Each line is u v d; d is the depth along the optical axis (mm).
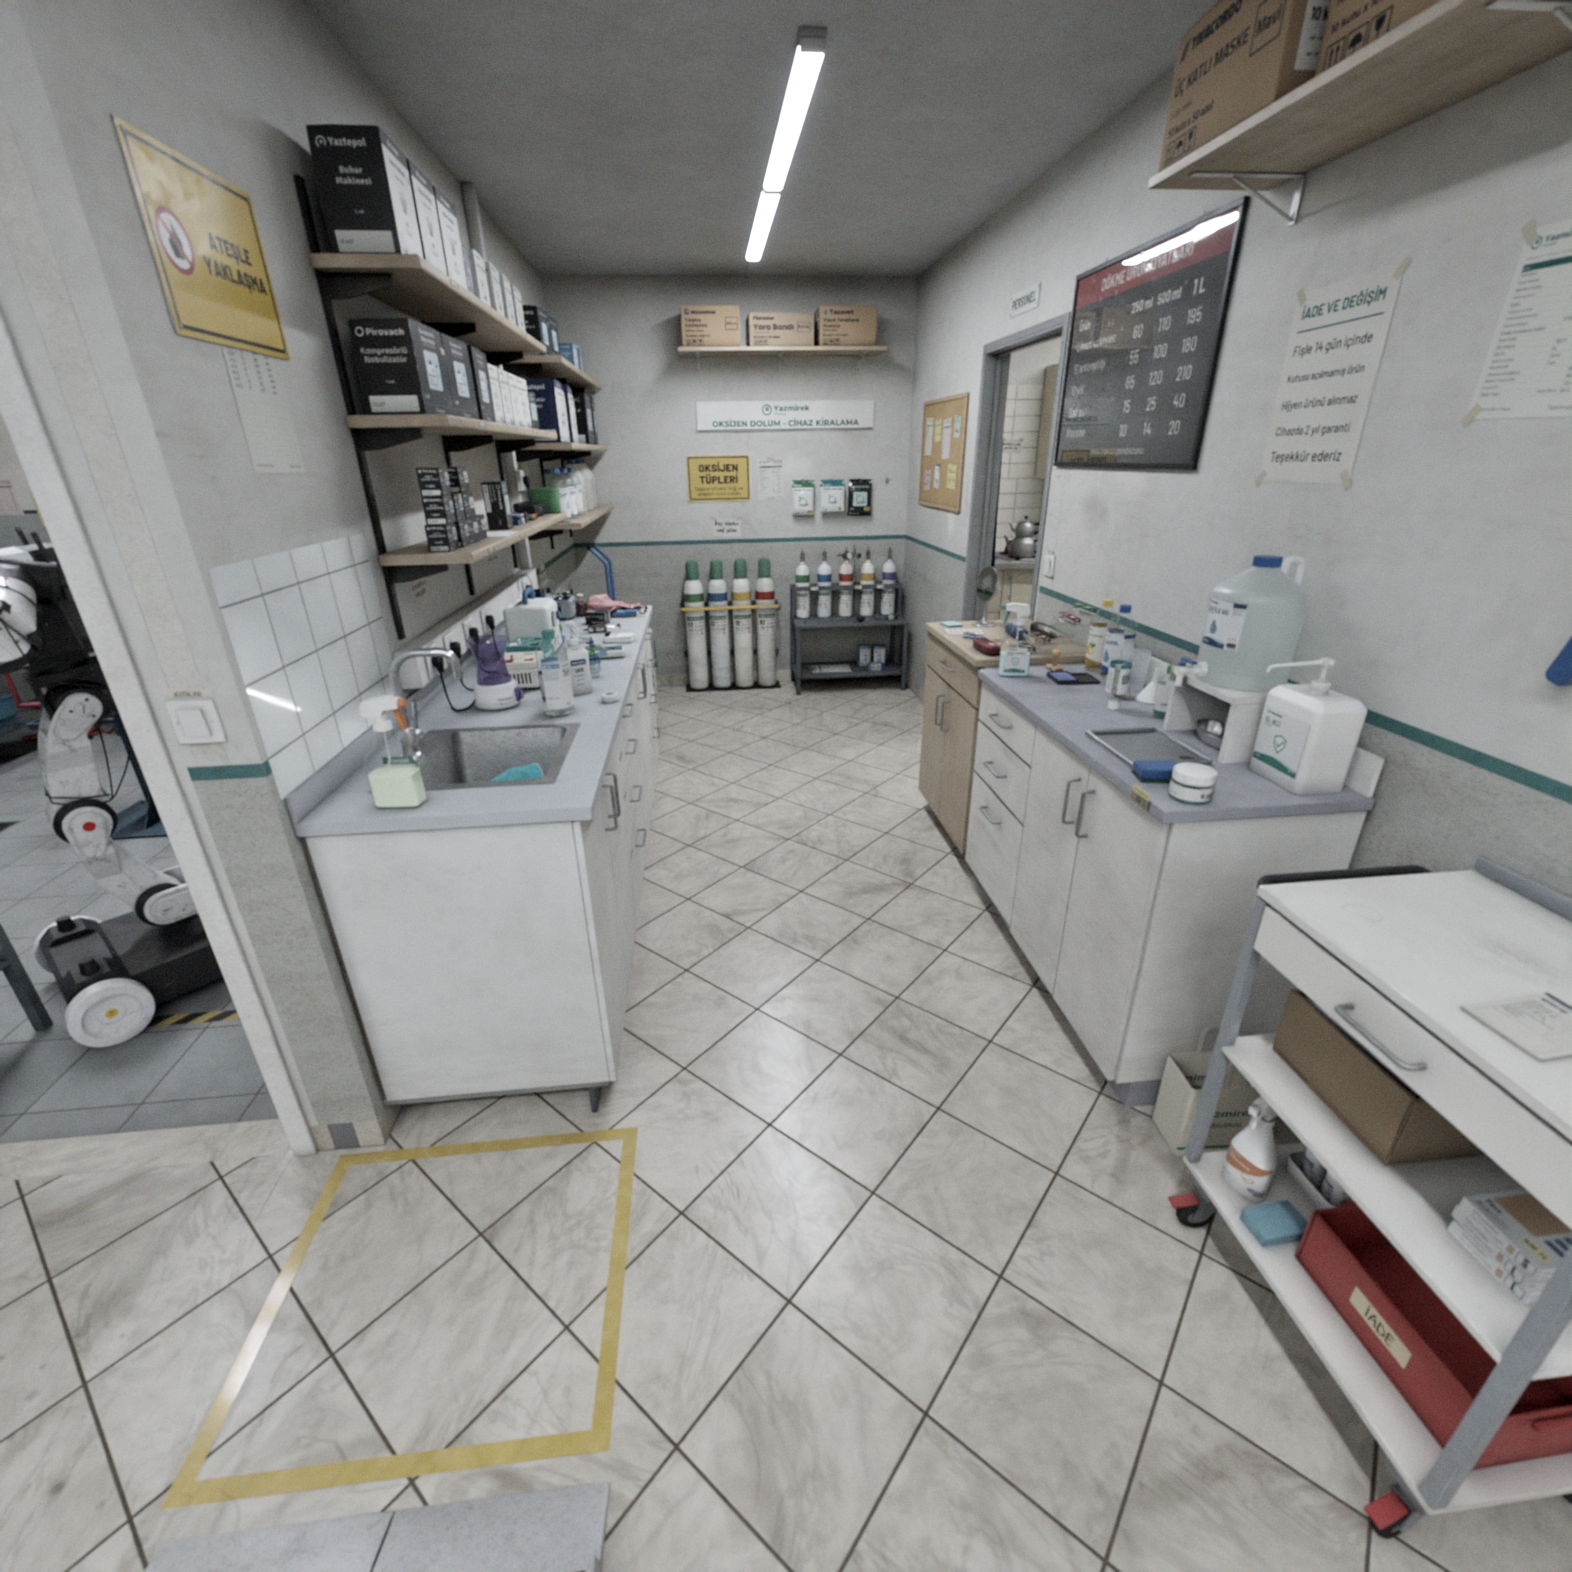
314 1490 1274
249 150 1564
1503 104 1340
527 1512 1232
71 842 2208
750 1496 1257
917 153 2828
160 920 2422
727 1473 1286
